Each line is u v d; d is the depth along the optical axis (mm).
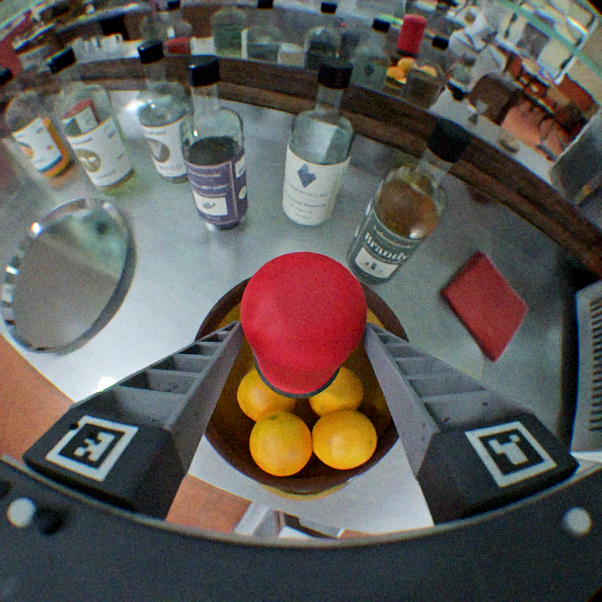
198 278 410
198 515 975
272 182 490
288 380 157
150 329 376
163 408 74
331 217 472
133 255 415
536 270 490
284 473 244
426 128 389
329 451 242
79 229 421
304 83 396
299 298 123
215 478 313
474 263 456
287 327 118
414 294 433
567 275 474
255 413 292
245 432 326
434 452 54
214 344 112
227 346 114
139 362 357
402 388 81
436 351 402
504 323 415
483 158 383
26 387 1054
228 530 963
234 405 340
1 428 931
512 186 395
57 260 395
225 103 476
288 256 136
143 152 504
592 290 394
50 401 1057
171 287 401
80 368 342
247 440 318
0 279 371
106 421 57
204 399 84
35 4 112
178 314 388
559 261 459
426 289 439
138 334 371
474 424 73
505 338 404
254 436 255
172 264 415
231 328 137
